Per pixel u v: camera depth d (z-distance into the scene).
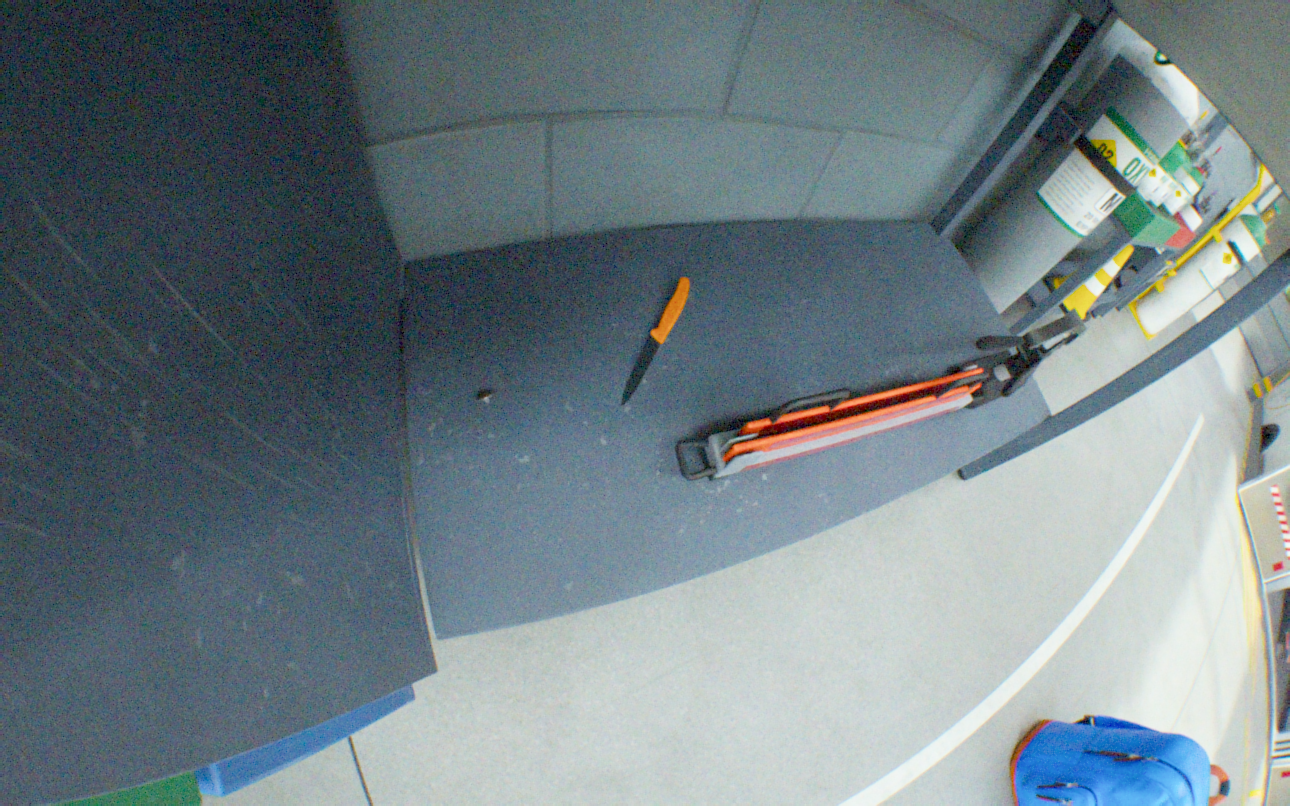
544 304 0.568
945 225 0.815
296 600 0.169
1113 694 0.664
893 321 0.681
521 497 0.453
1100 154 0.529
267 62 0.172
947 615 0.732
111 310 0.078
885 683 0.654
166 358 0.109
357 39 0.303
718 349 0.586
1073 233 0.672
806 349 0.615
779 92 0.525
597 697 0.583
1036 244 0.740
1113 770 0.349
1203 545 0.986
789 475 0.522
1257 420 1.914
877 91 0.549
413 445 0.452
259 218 0.188
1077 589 0.802
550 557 0.431
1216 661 0.728
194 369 0.127
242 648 0.114
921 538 0.802
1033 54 0.494
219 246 0.148
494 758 0.504
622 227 0.687
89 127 0.053
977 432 0.613
